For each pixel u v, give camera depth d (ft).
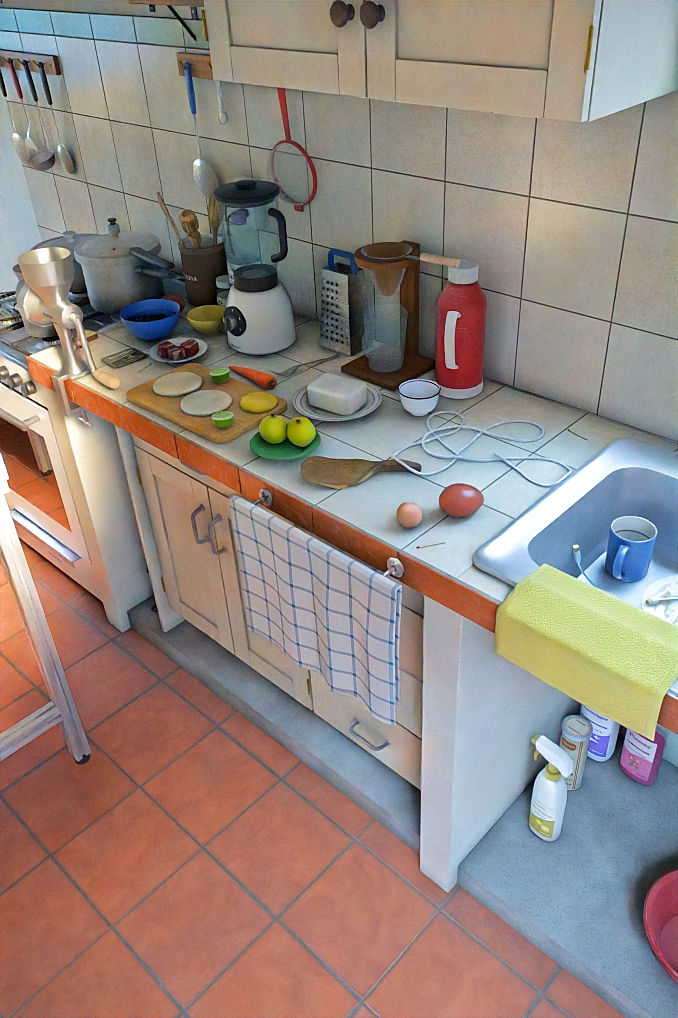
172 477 6.624
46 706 6.666
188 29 6.507
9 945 5.853
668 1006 5.123
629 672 3.696
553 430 5.437
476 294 5.468
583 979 5.433
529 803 6.303
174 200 7.712
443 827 5.611
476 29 3.928
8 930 5.940
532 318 5.570
